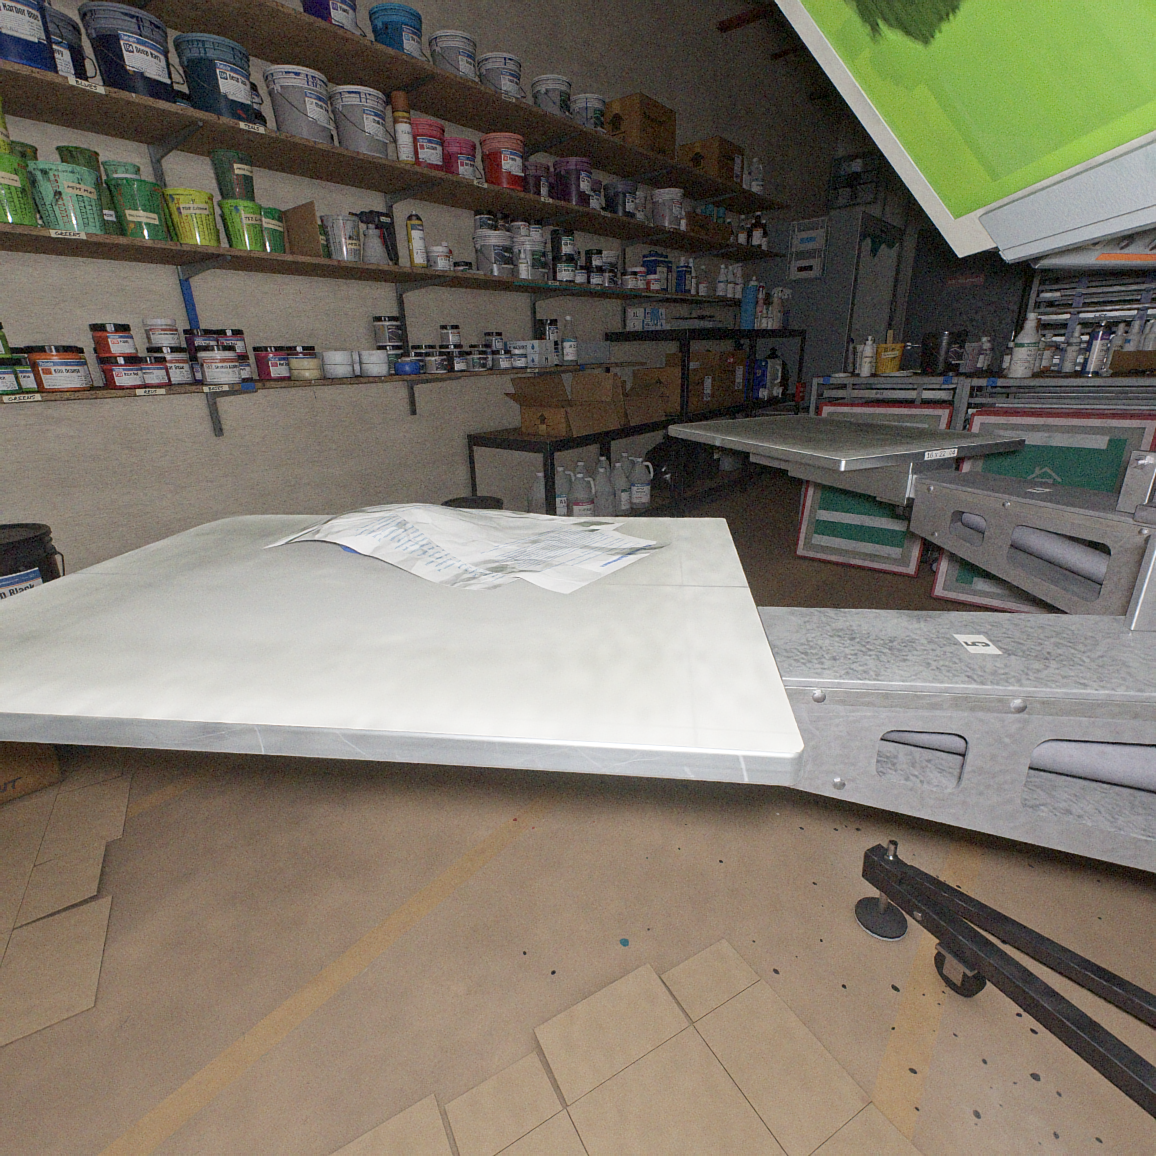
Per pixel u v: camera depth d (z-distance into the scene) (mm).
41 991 1153
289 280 2520
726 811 1533
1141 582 457
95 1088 1002
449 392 3237
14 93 1687
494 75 2796
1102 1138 908
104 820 1568
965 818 435
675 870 1366
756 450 1137
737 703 312
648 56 3943
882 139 584
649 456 4327
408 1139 917
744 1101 950
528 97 3276
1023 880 1324
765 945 1193
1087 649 443
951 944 1079
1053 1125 922
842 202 6649
